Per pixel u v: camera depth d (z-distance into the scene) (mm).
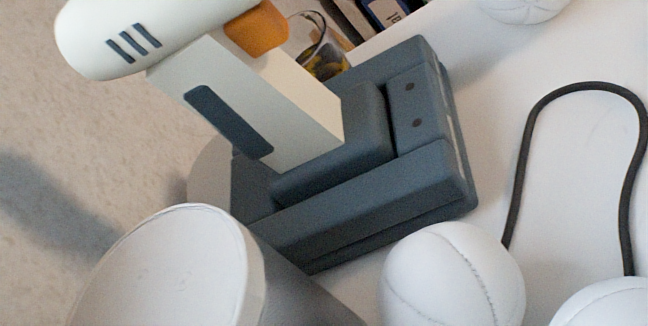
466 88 465
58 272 437
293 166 430
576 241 370
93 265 466
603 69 416
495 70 460
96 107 556
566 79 426
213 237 326
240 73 376
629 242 351
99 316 339
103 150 537
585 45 432
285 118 401
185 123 667
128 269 346
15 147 458
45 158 477
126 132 575
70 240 459
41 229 442
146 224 357
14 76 491
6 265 405
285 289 323
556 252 372
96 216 493
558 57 438
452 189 392
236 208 458
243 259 308
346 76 469
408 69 444
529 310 364
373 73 456
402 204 399
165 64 369
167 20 341
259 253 320
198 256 324
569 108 414
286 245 421
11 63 495
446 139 404
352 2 1373
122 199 527
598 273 355
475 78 465
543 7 429
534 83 437
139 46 350
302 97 404
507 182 411
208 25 349
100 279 354
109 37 348
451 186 391
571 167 394
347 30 1435
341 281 437
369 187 407
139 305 328
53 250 442
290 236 420
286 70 404
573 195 384
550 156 404
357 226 411
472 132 443
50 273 430
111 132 557
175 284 323
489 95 451
